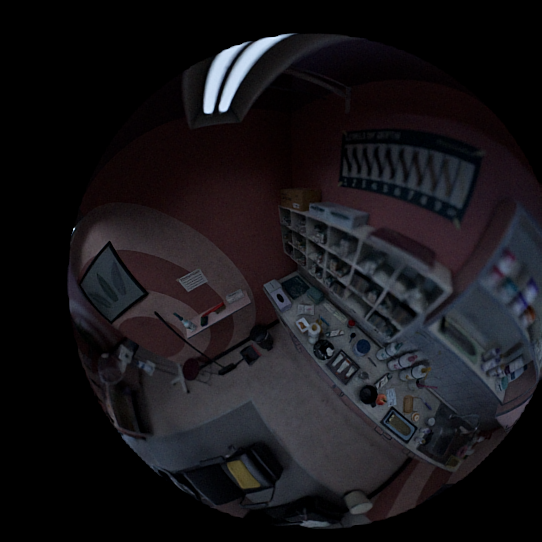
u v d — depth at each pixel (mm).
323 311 1128
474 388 248
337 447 738
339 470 492
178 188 386
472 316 293
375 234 423
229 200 653
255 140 490
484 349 235
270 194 816
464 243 265
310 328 774
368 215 537
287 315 1086
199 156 358
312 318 1074
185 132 199
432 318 346
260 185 725
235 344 1537
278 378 1357
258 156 578
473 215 199
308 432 888
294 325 1020
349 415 1029
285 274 1461
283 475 423
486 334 232
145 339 528
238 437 717
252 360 1481
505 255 101
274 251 1171
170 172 295
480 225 190
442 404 438
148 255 416
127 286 328
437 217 314
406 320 459
